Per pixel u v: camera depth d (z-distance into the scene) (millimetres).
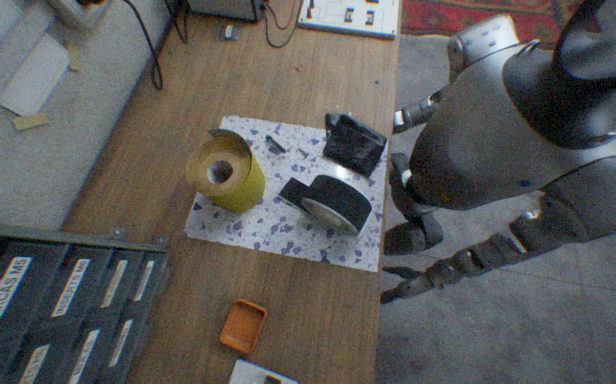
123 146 526
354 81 586
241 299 409
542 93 280
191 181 376
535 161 289
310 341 404
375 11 644
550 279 1277
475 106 335
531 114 286
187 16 660
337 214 354
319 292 429
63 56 426
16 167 390
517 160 303
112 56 518
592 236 276
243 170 382
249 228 466
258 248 454
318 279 437
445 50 1811
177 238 461
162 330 410
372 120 549
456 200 435
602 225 266
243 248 455
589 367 1147
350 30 627
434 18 1914
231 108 560
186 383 385
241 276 438
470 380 1130
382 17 636
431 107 560
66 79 439
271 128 541
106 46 502
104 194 490
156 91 576
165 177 502
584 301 1242
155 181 499
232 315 412
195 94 573
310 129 540
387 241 759
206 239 459
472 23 1897
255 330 407
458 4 1969
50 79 412
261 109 559
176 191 492
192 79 588
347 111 557
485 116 325
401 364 1151
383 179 500
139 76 595
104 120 525
